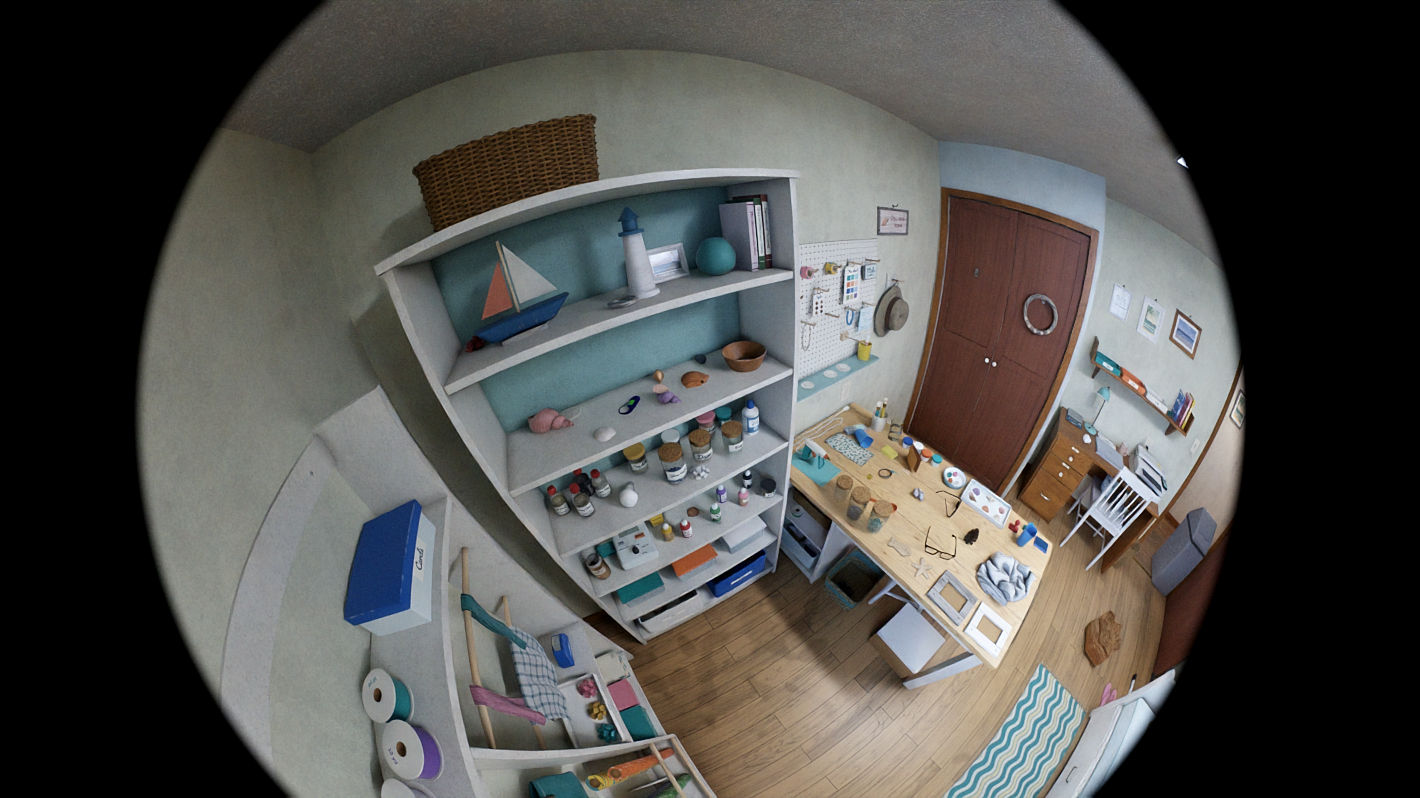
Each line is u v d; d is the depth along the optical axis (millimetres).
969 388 1786
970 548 889
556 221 662
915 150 1076
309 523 233
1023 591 601
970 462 1934
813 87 717
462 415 554
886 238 1283
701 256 743
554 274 730
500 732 381
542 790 275
